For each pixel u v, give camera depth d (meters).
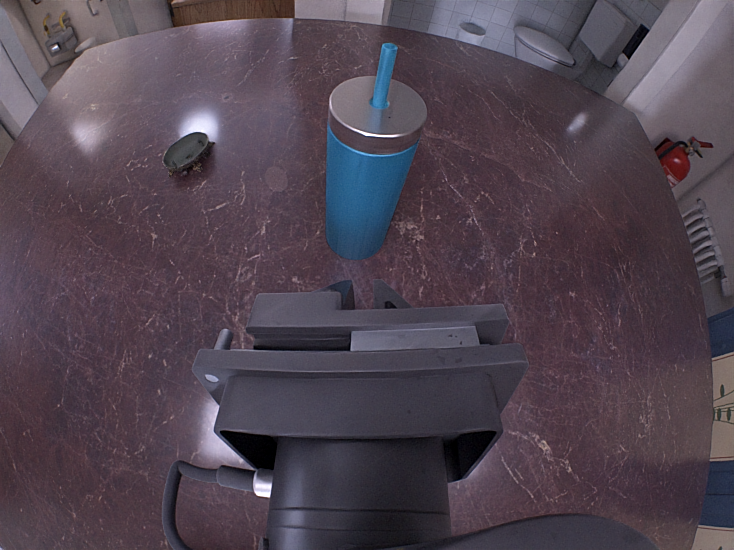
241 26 0.574
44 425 0.255
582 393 0.364
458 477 0.115
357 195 0.268
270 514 0.073
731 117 0.546
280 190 0.418
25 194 0.367
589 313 0.408
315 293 0.114
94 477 0.251
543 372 0.370
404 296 0.386
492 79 0.579
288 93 0.489
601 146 0.562
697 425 0.357
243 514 0.274
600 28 1.320
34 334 0.296
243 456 0.096
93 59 0.522
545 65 1.633
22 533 0.162
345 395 0.087
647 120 0.768
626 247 0.466
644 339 0.406
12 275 0.315
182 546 0.072
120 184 0.396
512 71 0.610
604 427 0.349
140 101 0.463
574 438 0.341
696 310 0.449
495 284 0.405
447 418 0.080
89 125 0.435
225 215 0.396
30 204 0.363
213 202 0.401
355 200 0.276
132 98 0.465
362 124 0.204
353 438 0.079
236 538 0.261
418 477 0.075
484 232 0.431
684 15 0.354
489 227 0.435
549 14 1.653
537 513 0.301
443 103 0.521
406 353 0.093
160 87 0.479
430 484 0.076
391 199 0.286
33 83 0.767
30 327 0.298
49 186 0.380
